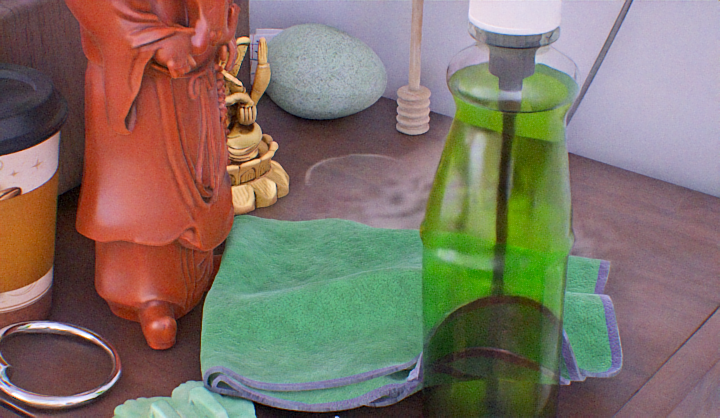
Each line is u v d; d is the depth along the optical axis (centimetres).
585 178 85.6
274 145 82.4
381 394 63.1
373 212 81.3
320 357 67.0
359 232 75.7
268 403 63.3
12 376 66.7
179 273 69.4
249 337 68.1
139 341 69.5
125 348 69.0
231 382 63.1
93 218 67.6
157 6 62.7
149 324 68.4
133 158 66.0
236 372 64.2
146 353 68.7
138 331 70.3
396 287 68.9
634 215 81.6
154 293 69.0
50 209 68.0
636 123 87.0
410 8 93.6
